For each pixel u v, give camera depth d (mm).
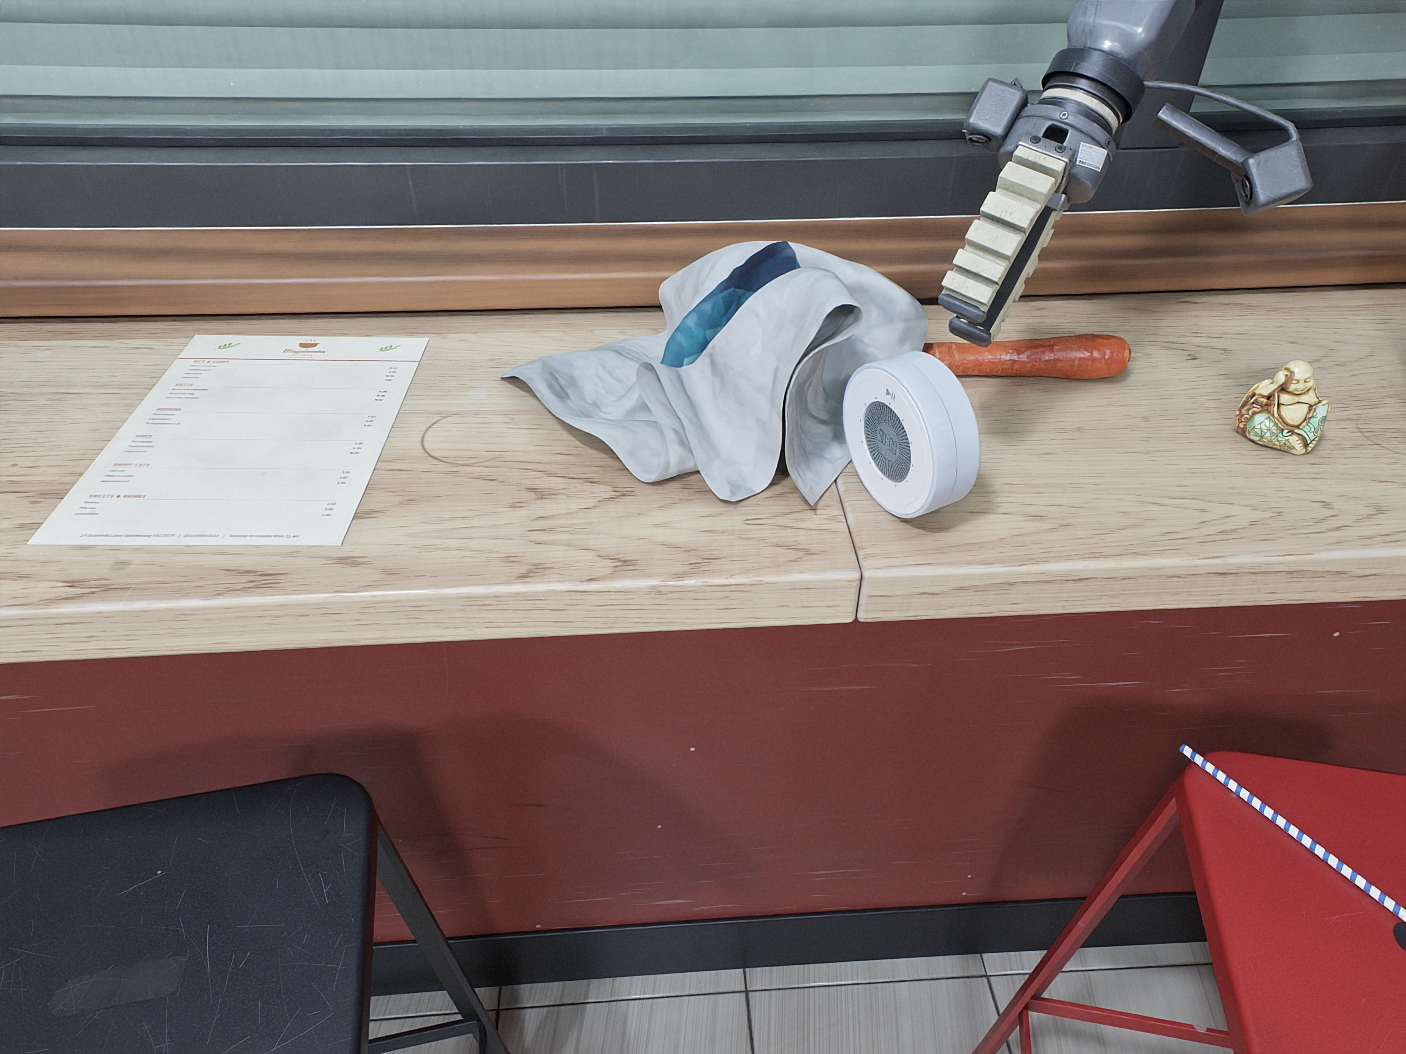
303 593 481
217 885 665
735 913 1235
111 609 475
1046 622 962
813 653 965
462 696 964
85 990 612
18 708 929
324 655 918
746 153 733
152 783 1006
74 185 704
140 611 476
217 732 969
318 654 916
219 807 710
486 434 586
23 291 659
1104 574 509
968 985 1291
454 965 909
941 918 1261
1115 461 572
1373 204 779
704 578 493
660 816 1104
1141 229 743
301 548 506
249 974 620
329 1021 598
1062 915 1276
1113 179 755
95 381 624
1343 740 1107
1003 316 531
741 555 506
